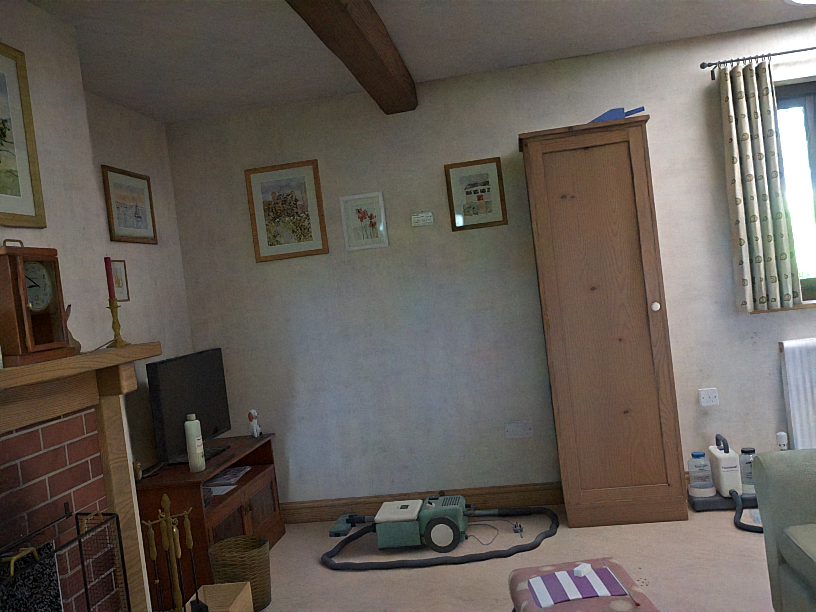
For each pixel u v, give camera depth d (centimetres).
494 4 303.0
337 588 323.5
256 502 378.4
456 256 406.4
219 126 423.4
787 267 366.7
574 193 355.3
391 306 413.0
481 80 400.2
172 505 319.8
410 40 334.7
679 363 391.2
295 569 352.5
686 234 387.8
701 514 360.4
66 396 237.2
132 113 392.6
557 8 316.5
